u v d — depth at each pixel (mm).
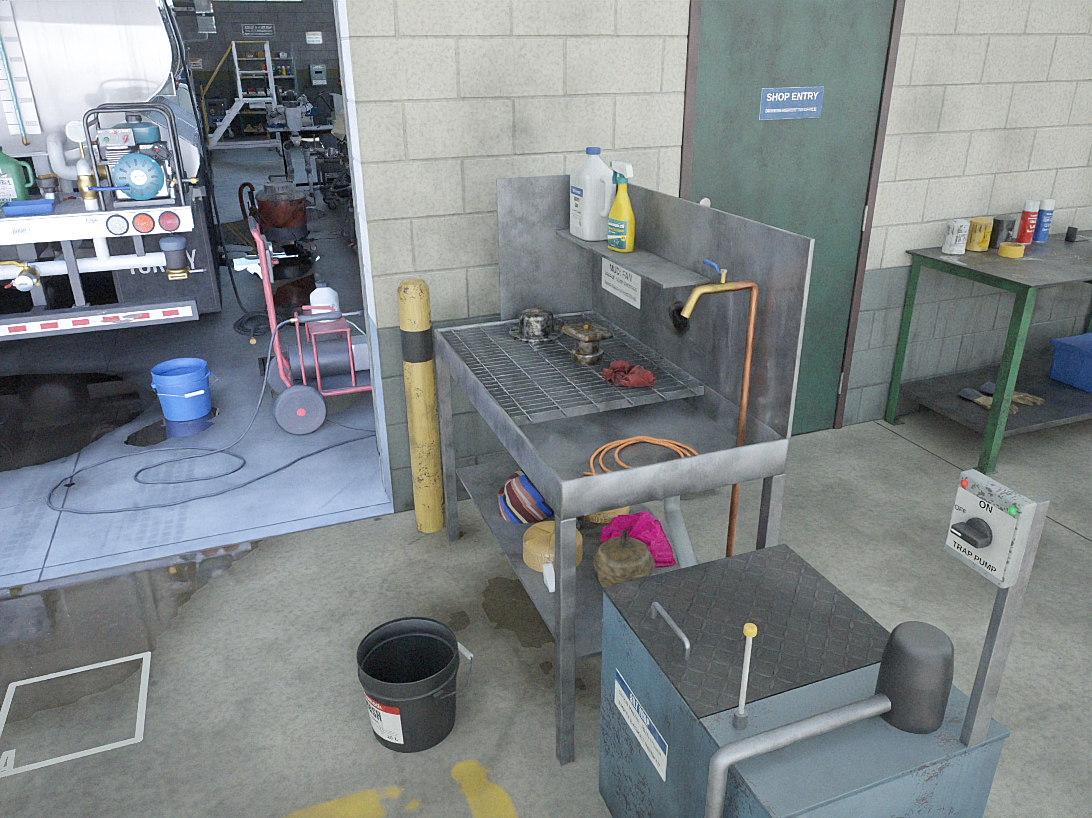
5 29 4280
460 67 2820
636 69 3044
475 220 3038
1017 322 3367
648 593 1836
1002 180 3884
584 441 2244
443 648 2344
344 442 3972
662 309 2541
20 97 4410
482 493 2889
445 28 2756
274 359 4414
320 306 3841
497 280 3157
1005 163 3853
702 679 1584
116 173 4044
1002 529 1247
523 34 2853
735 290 2000
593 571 2451
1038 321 4335
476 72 2845
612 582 2331
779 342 2001
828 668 1609
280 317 5818
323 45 18959
